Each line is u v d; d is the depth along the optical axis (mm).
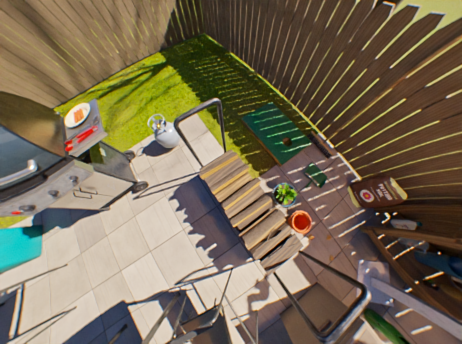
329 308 881
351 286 1189
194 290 1217
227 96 1951
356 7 773
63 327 1082
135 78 2147
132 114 1880
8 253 1129
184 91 1997
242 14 1538
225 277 1258
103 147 1128
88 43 1678
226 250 1337
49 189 699
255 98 1938
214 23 2090
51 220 1396
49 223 1385
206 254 1325
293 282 1232
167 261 1299
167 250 1333
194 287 1226
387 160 1139
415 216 1126
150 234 1379
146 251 1325
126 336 1058
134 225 1405
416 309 866
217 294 1208
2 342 1079
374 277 1186
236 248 1343
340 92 1210
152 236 1373
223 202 1008
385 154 1131
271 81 1946
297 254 1315
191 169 1602
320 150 1639
